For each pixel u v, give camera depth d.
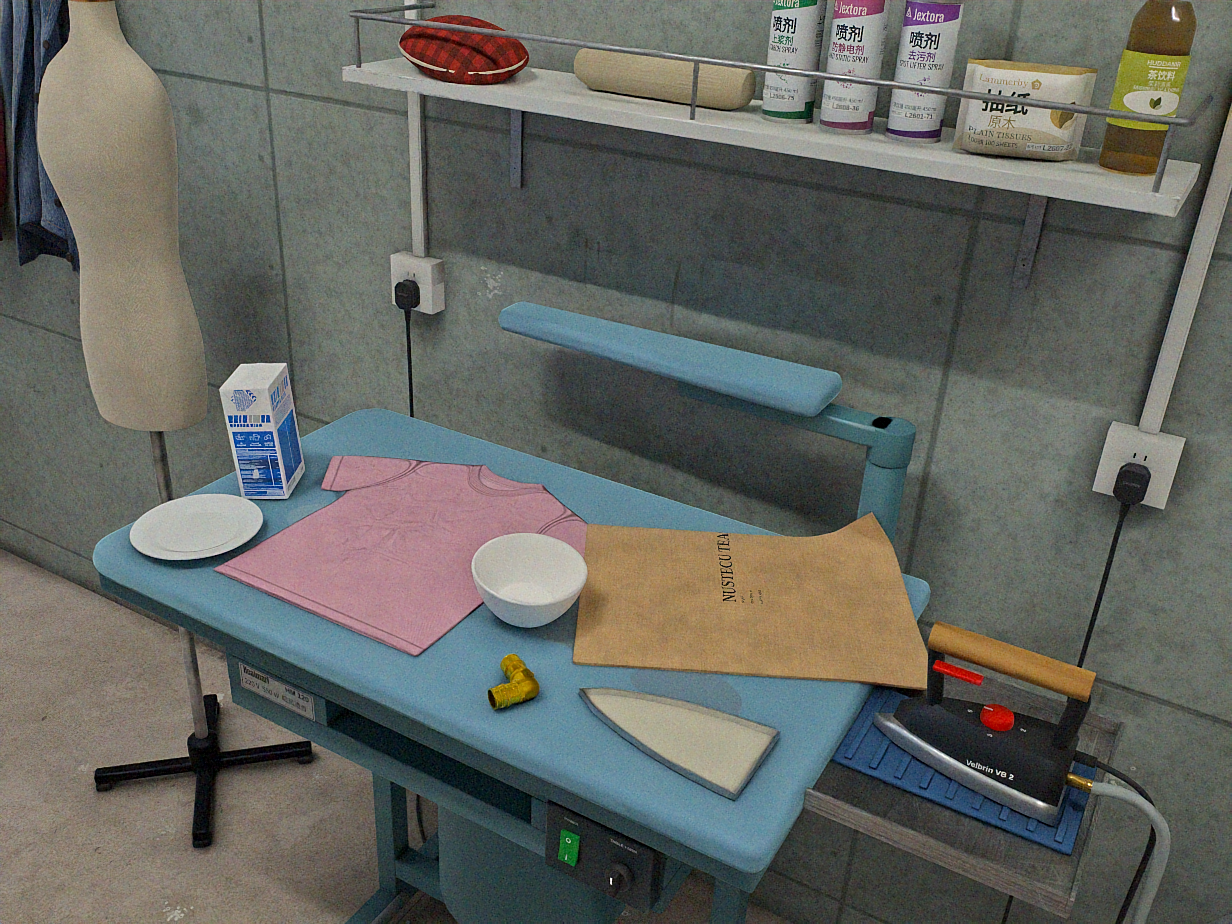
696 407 1.771
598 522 1.631
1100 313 1.417
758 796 1.160
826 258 1.571
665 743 1.221
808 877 2.026
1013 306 1.467
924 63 1.285
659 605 1.447
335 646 1.347
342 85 1.883
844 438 1.532
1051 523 1.551
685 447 1.810
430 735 1.299
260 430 1.588
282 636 1.361
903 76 1.305
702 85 1.432
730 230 1.628
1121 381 1.435
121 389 1.872
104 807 2.259
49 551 2.940
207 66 2.020
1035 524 1.563
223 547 1.491
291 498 1.651
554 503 1.669
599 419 1.875
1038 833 1.150
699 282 1.685
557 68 1.670
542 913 1.610
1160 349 1.397
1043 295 1.443
